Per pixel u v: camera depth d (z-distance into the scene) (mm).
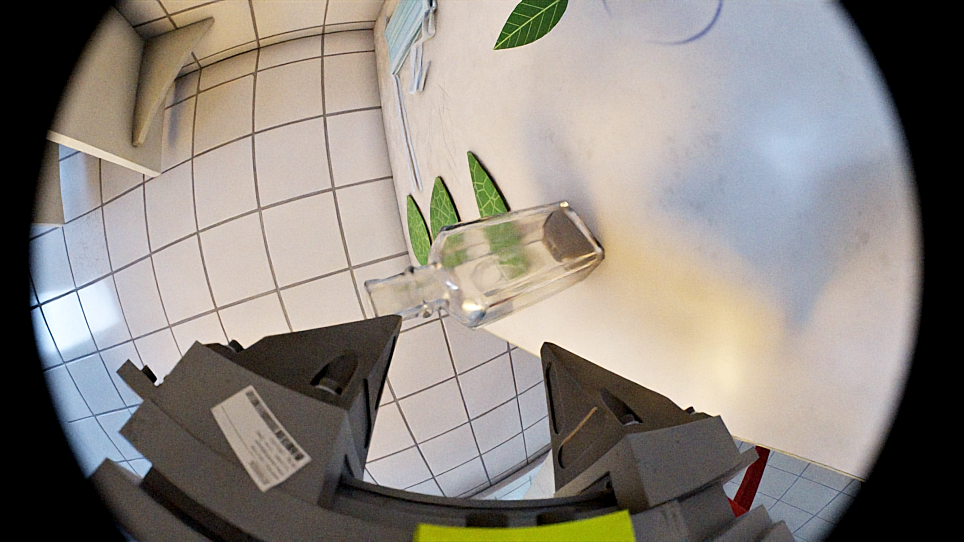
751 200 75
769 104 51
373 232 510
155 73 134
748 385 82
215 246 353
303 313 452
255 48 319
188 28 143
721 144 81
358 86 459
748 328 85
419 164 379
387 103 446
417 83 308
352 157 475
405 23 279
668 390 133
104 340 167
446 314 599
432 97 295
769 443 62
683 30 69
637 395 71
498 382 681
